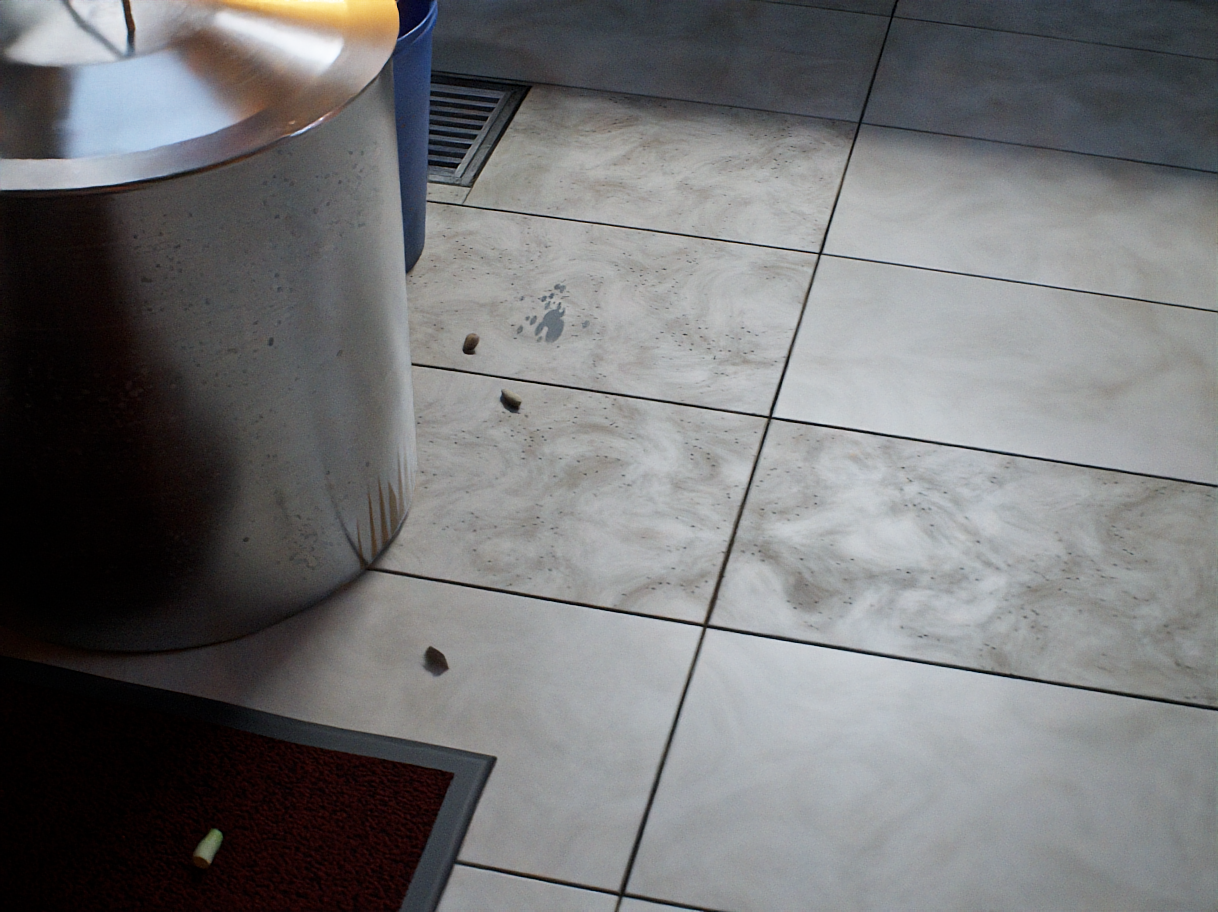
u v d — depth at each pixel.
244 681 1.661
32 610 1.665
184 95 1.480
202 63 1.507
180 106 1.472
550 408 1.958
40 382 1.509
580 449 1.908
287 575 1.687
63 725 1.611
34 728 1.607
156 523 1.598
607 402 1.966
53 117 1.455
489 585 1.758
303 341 1.574
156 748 1.593
